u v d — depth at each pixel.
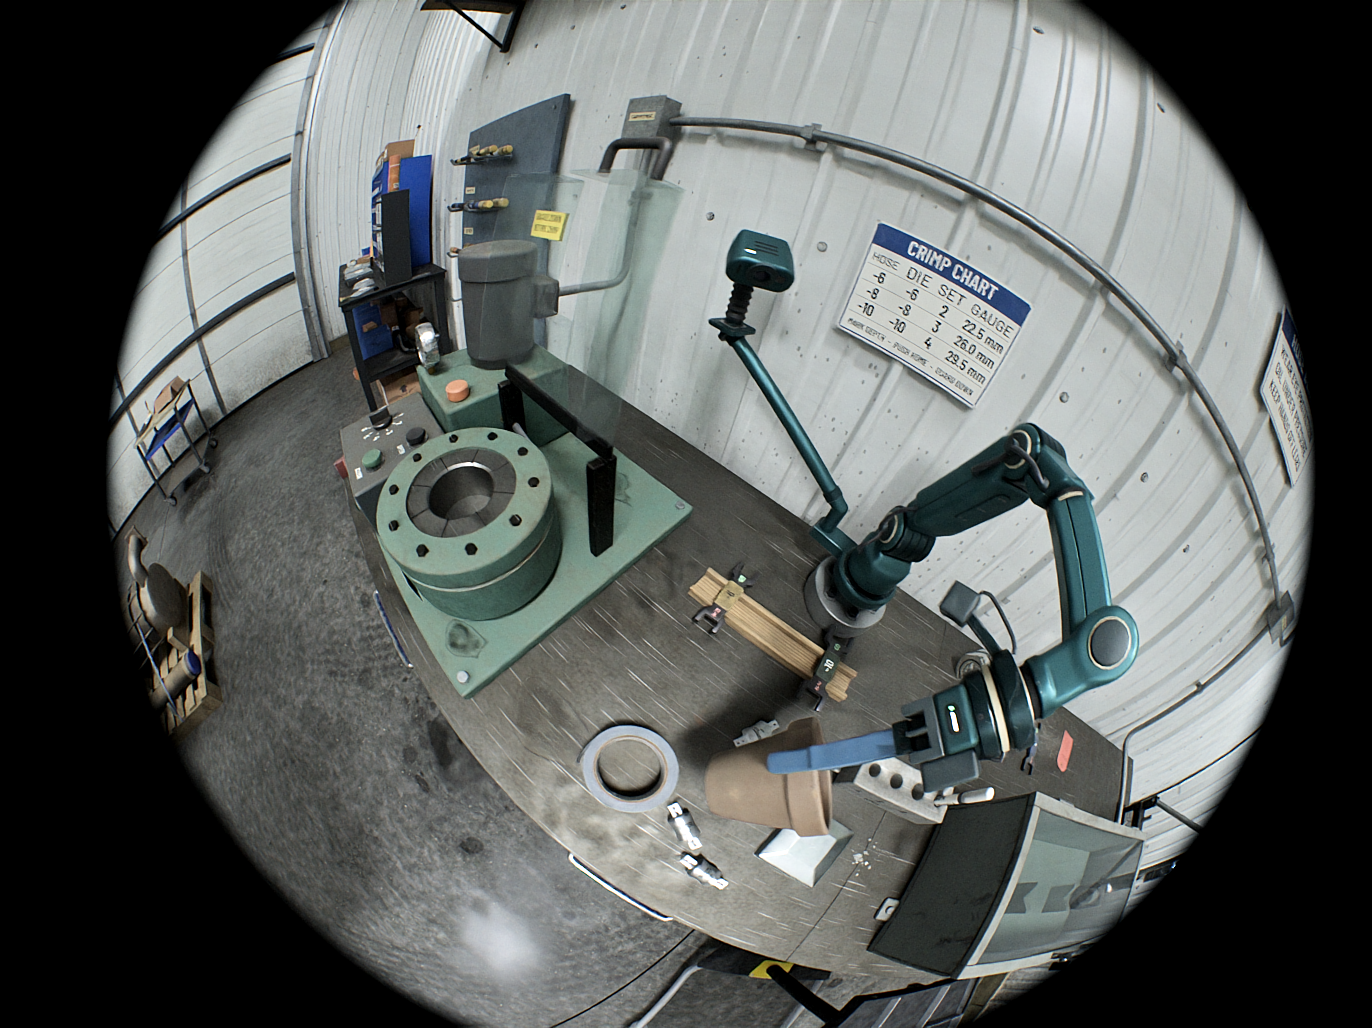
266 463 1.046
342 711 0.597
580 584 0.474
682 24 0.286
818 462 0.534
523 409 0.519
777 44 0.267
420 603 0.369
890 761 0.333
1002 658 0.139
